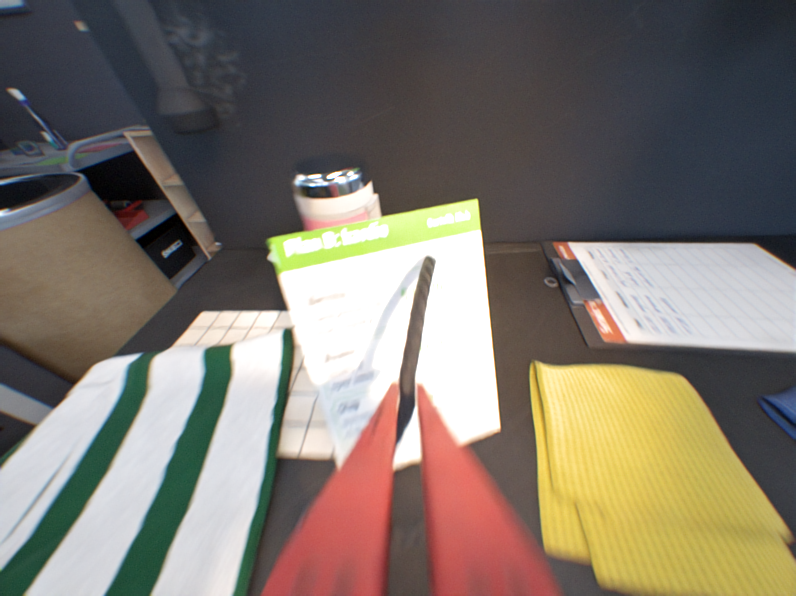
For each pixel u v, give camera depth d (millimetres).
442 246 200
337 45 319
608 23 294
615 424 245
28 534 218
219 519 207
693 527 194
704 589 173
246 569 188
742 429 240
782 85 320
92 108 1536
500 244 481
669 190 406
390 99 351
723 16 286
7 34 1342
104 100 1505
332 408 208
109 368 332
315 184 162
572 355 306
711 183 396
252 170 425
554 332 332
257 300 415
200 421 270
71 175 1097
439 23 301
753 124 346
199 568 186
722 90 326
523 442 244
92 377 324
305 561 53
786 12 282
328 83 344
